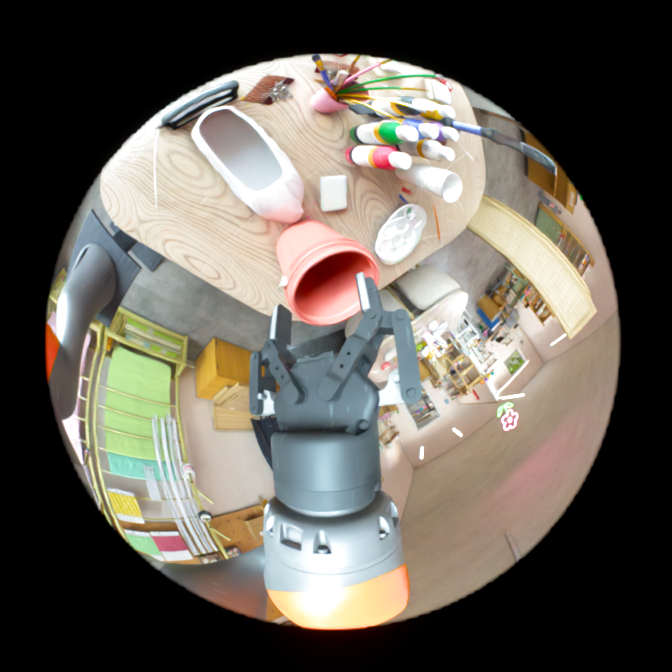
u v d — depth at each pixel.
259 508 1.040
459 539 0.947
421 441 6.131
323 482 0.076
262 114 0.116
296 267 0.267
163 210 0.182
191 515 0.505
